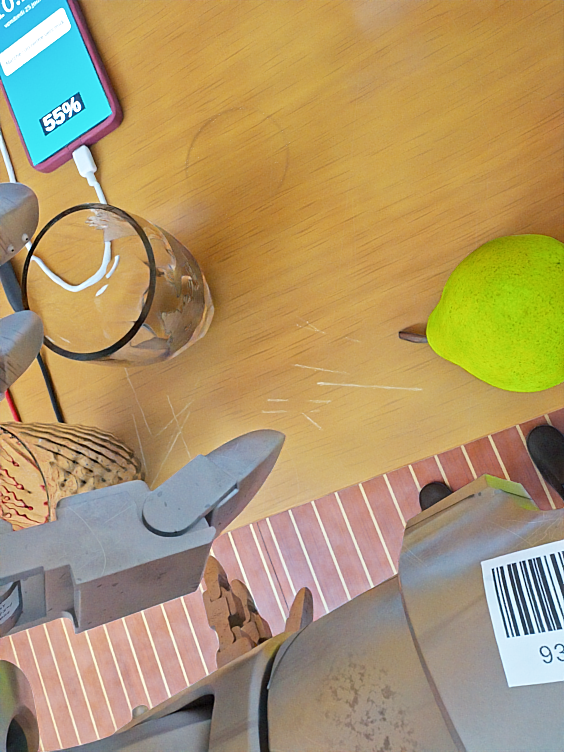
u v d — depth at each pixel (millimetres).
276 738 85
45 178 386
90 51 368
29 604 147
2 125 399
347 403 319
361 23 325
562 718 63
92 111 365
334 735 80
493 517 83
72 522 142
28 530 138
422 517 98
